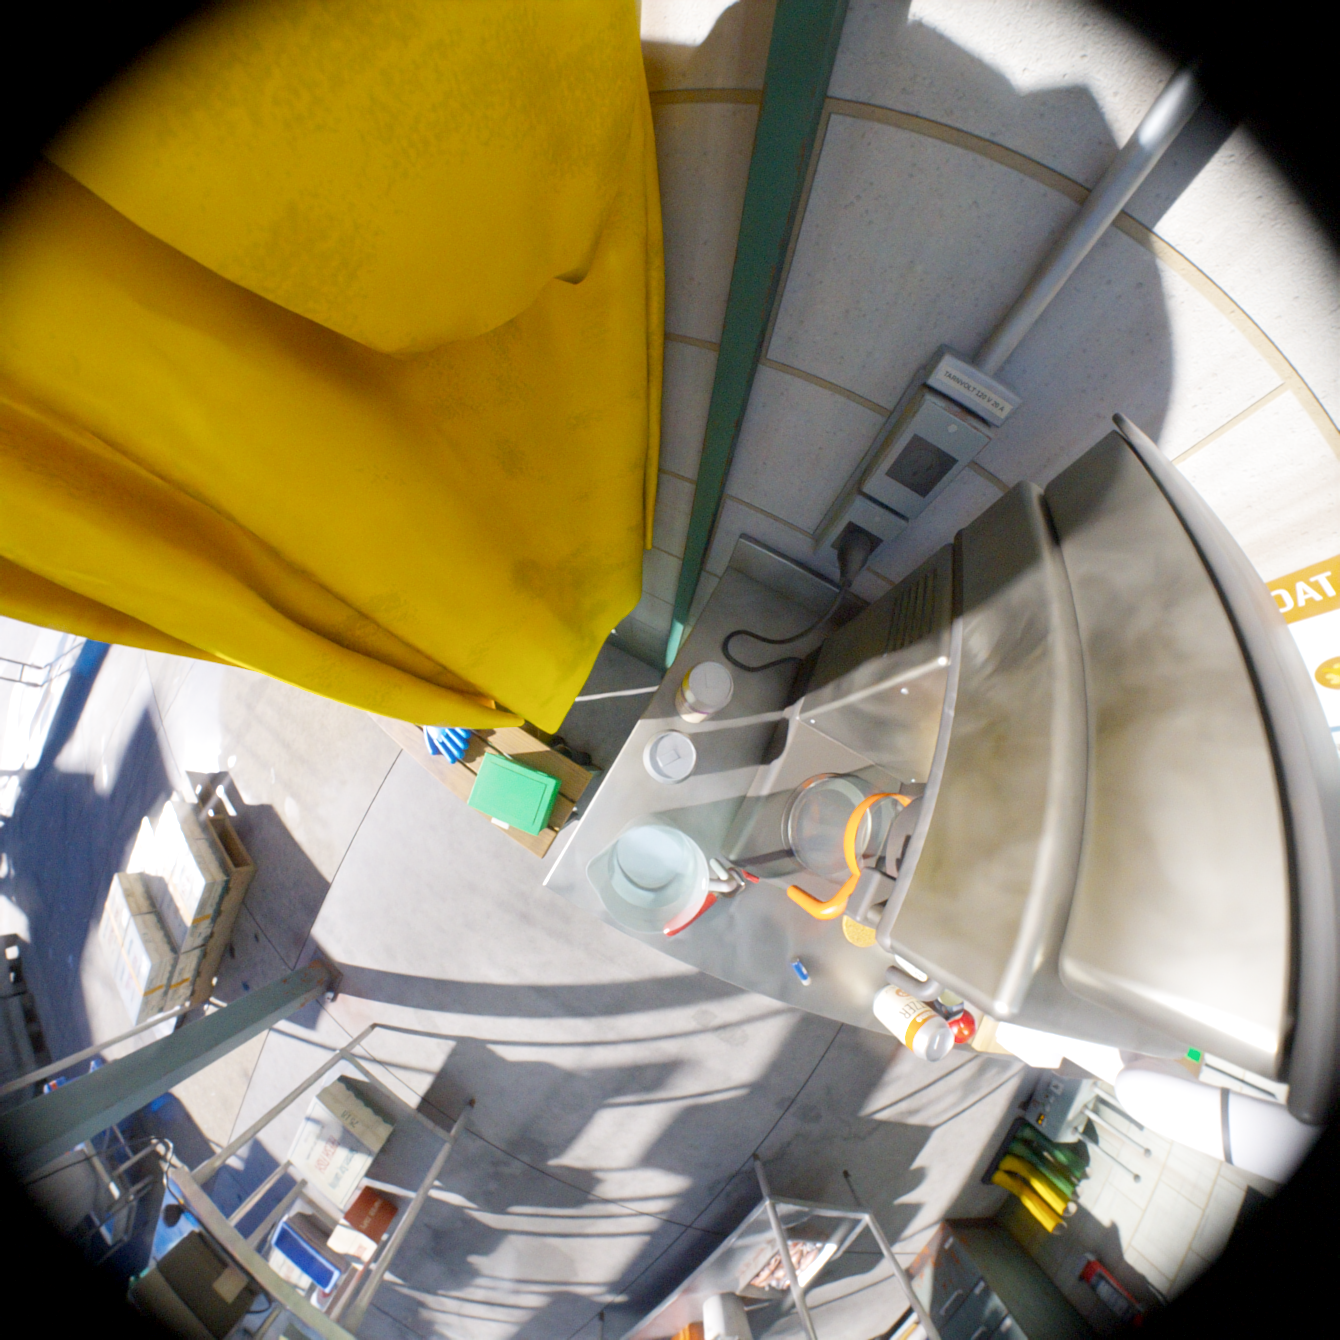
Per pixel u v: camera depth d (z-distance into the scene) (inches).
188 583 2.34
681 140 3.60
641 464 14.18
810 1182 23.95
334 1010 33.15
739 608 20.85
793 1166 25.78
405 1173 18.11
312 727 50.80
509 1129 28.67
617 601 23.73
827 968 13.83
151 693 50.84
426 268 2.29
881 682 9.26
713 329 9.21
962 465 7.26
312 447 3.17
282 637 4.08
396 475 4.89
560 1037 36.01
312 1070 27.46
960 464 7.28
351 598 5.51
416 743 31.82
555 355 7.95
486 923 41.96
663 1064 34.73
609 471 13.70
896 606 10.19
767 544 18.93
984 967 2.43
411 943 39.65
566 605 17.31
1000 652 4.78
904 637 8.86
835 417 10.14
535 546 13.02
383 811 46.72
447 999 36.88
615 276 5.96
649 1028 37.06
